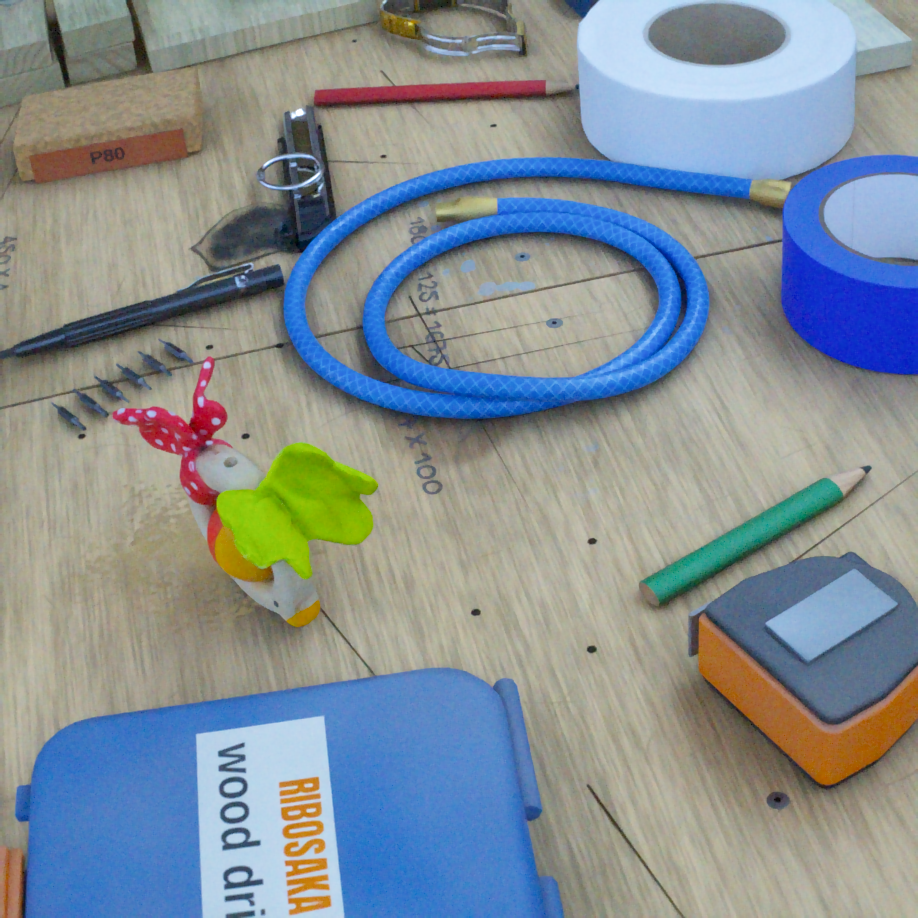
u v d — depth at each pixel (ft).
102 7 3.482
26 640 2.257
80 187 3.163
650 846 1.918
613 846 1.923
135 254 2.961
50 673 2.207
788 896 1.844
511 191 3.001
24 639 2.259
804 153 2.938
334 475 2.119
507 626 2.204
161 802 1.853
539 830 1.950
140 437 2.568
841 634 1.949
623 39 3.032
